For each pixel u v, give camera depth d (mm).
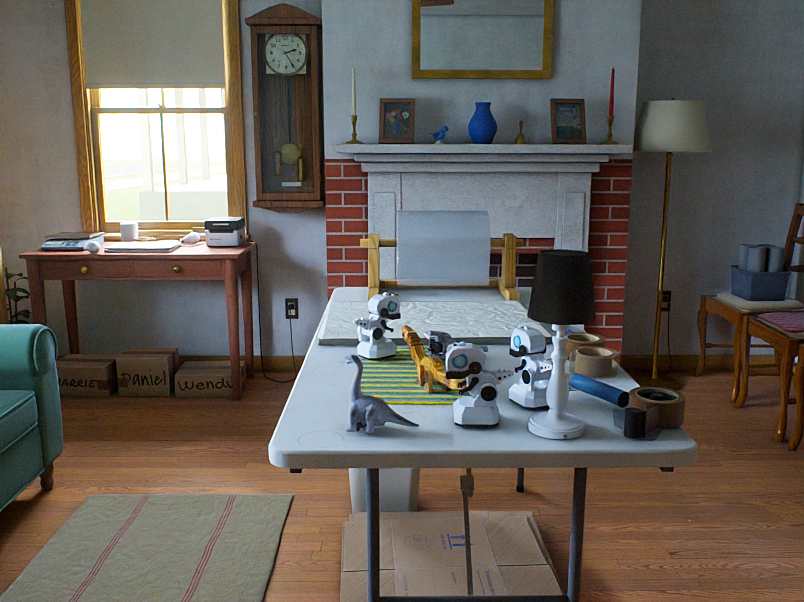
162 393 3851
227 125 4031
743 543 2434
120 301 4190
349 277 3818
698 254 4163
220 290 4182
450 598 1513
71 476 2922
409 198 3695
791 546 2414
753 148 4048
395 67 3613
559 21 3576
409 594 2050
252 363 4126
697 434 3351
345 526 2419
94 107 4049
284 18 3730
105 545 2409
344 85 3627
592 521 2581
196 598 2130
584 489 1462
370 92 3635
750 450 3174
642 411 1352
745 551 2386
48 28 3893
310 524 2561
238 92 3955
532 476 2931
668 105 3630
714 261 4172
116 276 3663
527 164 3622
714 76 3970
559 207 3705
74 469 2985
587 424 1430
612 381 1688
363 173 3713
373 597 1503
